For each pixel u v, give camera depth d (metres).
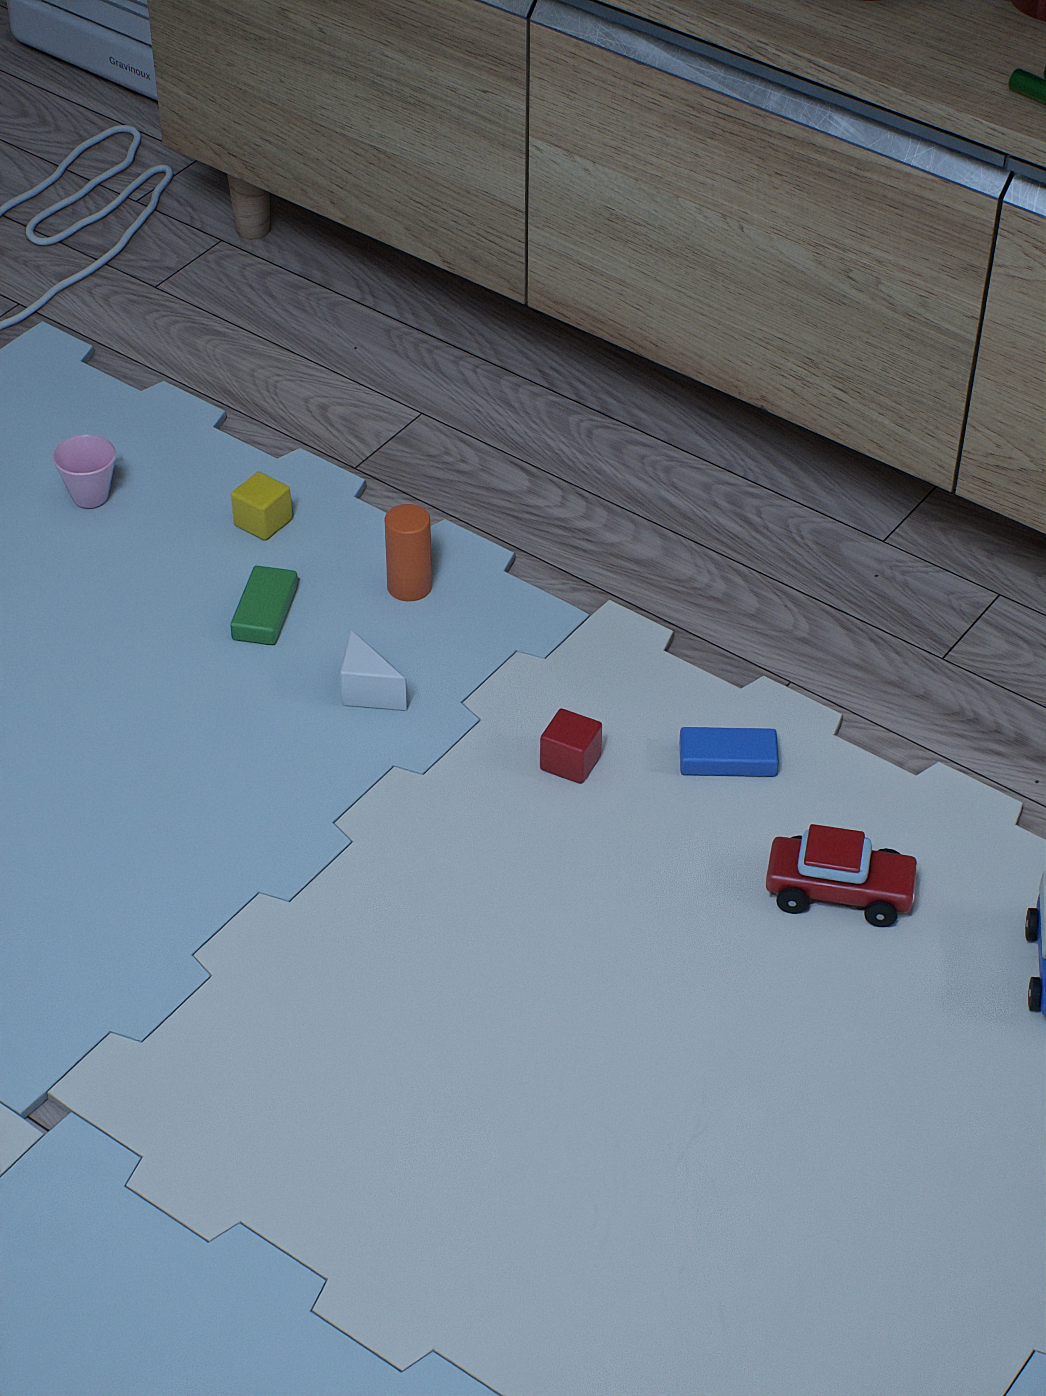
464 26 1.949
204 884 1.768
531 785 1.836
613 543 2.038
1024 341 1.799
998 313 1.798
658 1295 1.539
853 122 1.789
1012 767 1.865
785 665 1.940
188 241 2.329
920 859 1.788
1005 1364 1.507
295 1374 1.500
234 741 1.866
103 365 2.198
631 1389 1.494
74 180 2.398
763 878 1.775
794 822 1.812
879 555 2.029
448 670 1.920
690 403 2.165
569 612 1.966
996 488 1.894
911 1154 1.612
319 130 2.118
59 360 2.186
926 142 1.765
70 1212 1.578
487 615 1.963
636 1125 1.627
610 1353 1.511
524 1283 1.544
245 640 1.938
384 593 1.980
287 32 2.072
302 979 1.709
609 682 1.911
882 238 1.822
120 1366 1.503
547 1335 1.519
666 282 1.977
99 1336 1.517
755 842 1.798
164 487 2.068
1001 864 1.785
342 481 2.075
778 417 2.152
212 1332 1.519
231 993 1.701
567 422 2.146
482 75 1.968
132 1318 1.526
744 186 1.872
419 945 1.731
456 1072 1.655
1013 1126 1.628
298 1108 1.635
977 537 2.045
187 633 1.947
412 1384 1.496
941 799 1.829
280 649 1.935
